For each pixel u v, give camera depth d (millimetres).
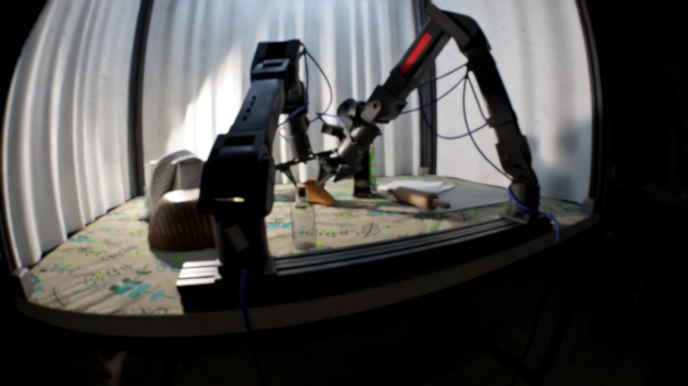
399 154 1326
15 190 213
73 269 288
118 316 221
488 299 1659
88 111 548
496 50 922
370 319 348
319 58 1138
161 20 858
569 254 2138
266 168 298
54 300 193
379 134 652
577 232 526
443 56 1202
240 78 1015
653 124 1847
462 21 452
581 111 646
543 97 760
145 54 836
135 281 301
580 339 1047
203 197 295
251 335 236
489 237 409
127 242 438
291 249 453
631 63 2205
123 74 758
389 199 807
